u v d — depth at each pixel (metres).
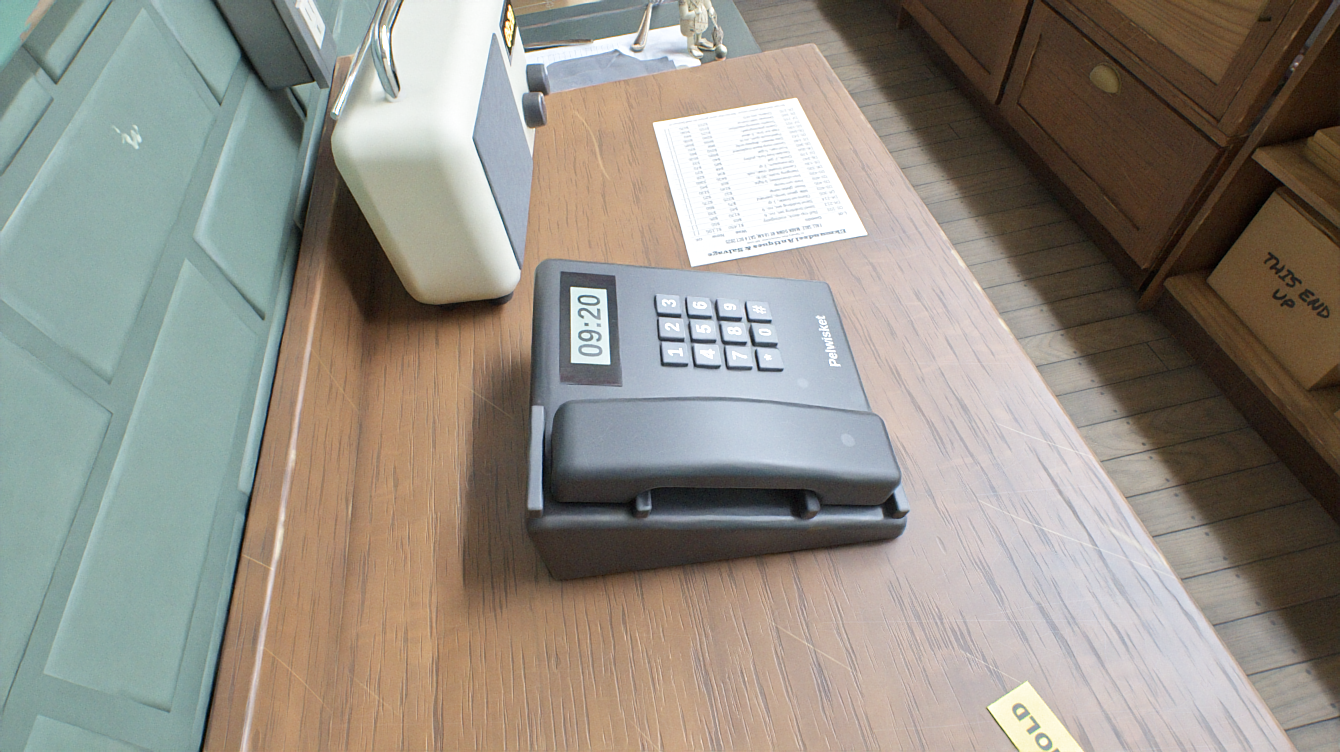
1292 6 1.107
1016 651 0.338
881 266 0.504
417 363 0.484
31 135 0.266
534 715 0.339
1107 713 0.319
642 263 0.527
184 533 0.302
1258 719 0.312
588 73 0.998
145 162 0.330
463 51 0.437
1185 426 1.410
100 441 0.264
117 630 0.255
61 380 0.252
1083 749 0.311
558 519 0.324
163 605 0.281
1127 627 0.341
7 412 0.228
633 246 0.539
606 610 0.367
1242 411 1.410
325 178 0.508
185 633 0.290
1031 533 0.373
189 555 0.302
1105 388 1.481
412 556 0.396
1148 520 1.298
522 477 0.421
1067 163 1.703
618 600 0.370
